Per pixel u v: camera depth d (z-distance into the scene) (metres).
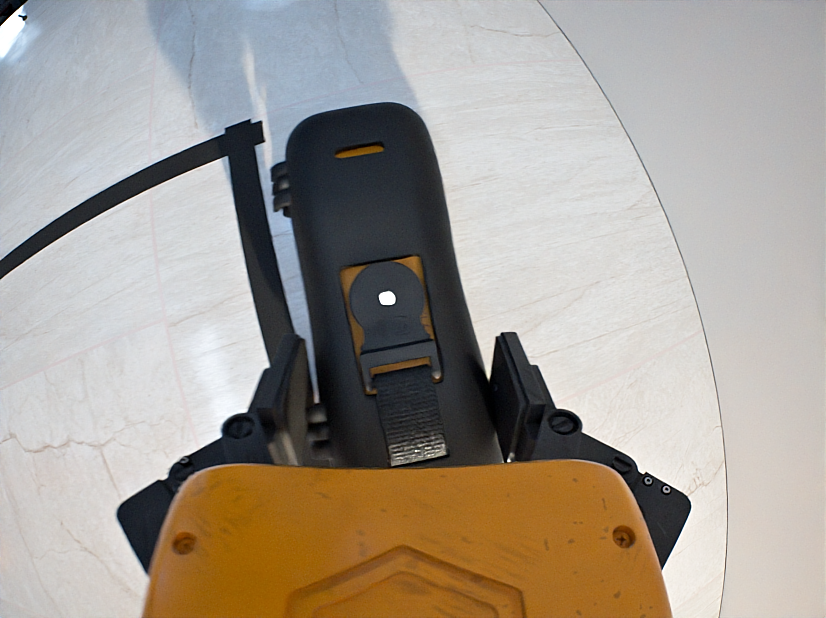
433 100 0.191
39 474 0.146
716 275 0.163
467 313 0.149
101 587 0.138
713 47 0.105
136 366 0.162
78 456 0.152
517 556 0.056
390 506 0.066
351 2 0.201
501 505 0.066
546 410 0.115
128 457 0.155
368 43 0.195
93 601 0.135
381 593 0.052
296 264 0.174
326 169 0.144
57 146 0.176
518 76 0.197
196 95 0.185
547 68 0.200
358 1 0.201
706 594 0.158
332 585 0.052
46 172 0.173
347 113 0.150
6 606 0.110
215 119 0.183
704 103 0.129
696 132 0.143
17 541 0.132
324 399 0.138
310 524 0.062
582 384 0.174
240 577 0.051
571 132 0.194
